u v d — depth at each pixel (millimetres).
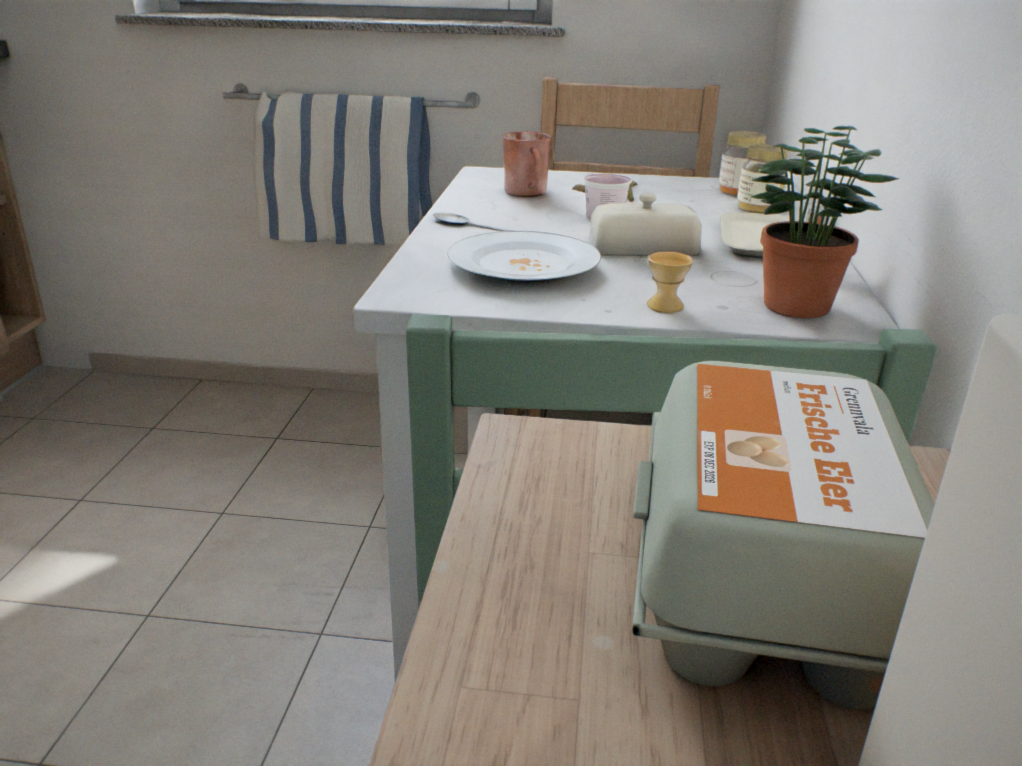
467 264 1086
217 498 1949
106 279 2392
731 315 992
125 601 1637
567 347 631
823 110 1423
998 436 167
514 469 434
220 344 2439
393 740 284
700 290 1064
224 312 2391
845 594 269
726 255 1191
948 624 184
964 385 800
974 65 830
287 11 2128
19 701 1416
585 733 288
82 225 2327
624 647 324
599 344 630
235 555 1767
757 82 1954
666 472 320
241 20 1993
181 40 2074
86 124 2199
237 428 2235
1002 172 754
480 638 327
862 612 269
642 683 308
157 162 2220
